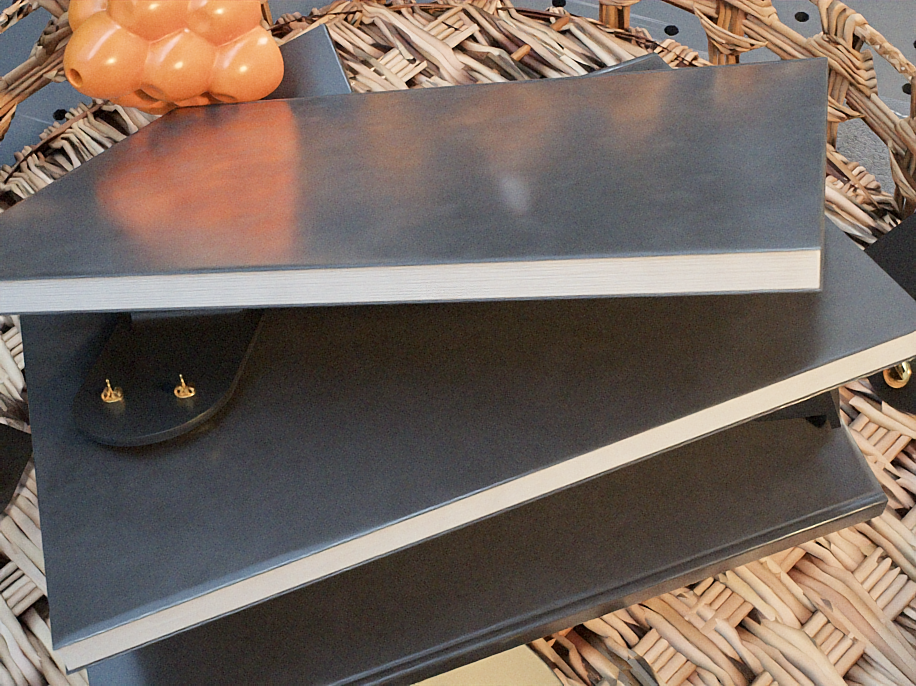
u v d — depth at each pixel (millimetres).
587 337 355
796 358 335
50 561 325
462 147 379
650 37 540
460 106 425
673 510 383
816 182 309
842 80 486
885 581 411
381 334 371
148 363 370
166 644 370
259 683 363
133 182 393
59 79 520
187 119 462
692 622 407
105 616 308
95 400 359
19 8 491
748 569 415
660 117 380
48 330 400
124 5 449
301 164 386
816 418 396
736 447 393
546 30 543
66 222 364
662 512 383
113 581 317
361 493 325
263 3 551
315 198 352
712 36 519
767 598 410
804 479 386
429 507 318
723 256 279
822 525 379
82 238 348
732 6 507
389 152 385
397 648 366
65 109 557
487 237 305
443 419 340
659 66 458
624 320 358
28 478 447
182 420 344
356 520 318
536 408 337
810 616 409
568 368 347
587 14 575
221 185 377
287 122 437
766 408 336
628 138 365
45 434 363
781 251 274
